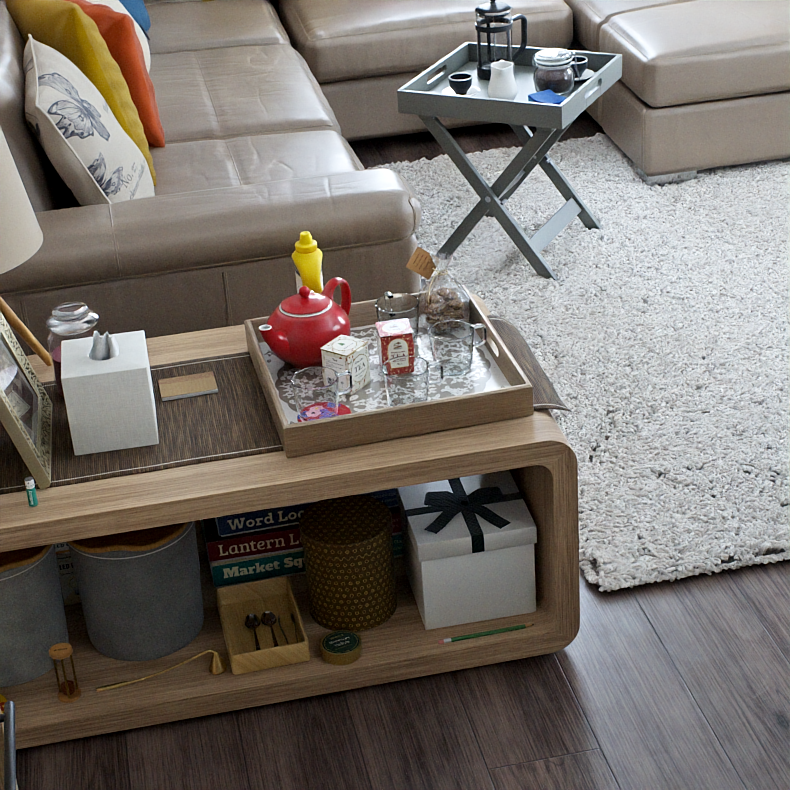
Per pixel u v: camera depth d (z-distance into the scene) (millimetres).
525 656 3014
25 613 2908
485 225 4725
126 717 2898
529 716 2894
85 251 3357
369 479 2781
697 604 3146
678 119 4840
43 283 3364
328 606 3026
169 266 3403
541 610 3050
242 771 2816
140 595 2932
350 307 3190
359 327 3209
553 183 4675
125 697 2918
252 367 3116
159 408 2998
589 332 4104
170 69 4801
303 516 3038
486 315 3268
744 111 4871
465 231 4489
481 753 2818
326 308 3033
